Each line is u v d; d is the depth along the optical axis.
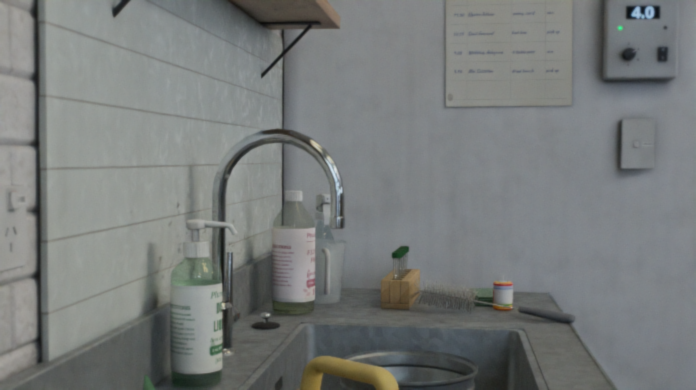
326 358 0.999
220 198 1.383
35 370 0.872
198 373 1.180
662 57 1.995
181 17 1.334
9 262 0.768
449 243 2.130
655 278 2.074
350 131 2.147
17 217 0.781
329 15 1.788
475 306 1.861
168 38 1.275
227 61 1.604
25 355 0.887
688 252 2.062
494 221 2.114
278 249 1.748
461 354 1.624
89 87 1.003
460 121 2.113
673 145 2.055
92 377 0.992
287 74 2.160
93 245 1.019
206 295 1.179
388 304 1.822
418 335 1.633
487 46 2.095
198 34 1.423
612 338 2.092
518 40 2.085
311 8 1.693
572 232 2.093
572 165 2.086
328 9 1.772
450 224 2.127
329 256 1.822
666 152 2.058
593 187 2.082
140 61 1.164
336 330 1.652
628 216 2.075
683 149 2.053
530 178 2.099
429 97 2.120
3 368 0.844
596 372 1.290
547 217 2.098
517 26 2.084
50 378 0.888
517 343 1.597
